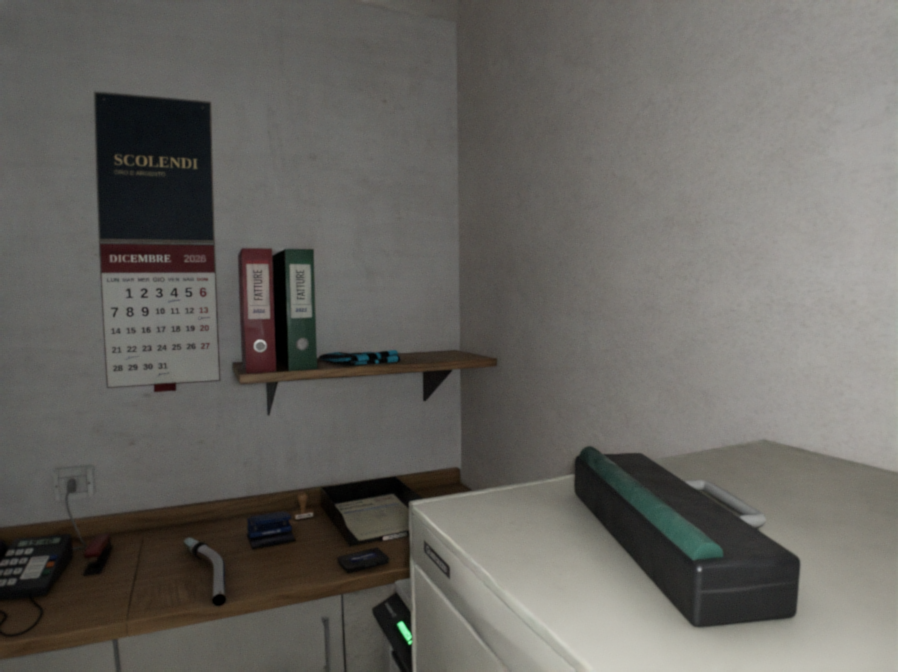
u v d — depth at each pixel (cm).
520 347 165.3
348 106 181.3
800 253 86.9
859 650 36.7
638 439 122.2
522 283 162.8
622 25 120.2
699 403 106.6
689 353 108.4
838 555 50.6
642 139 116.9
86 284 155.0
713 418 103.8
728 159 98.1
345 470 189.0
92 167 153.6
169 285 163.2
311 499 182.0
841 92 79.4
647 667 36.2
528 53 154.2
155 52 157.8
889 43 72.9
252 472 176.9
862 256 78.3
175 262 163.4
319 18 175.6
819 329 84.7
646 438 119.9
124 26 154.0
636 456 66.8
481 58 178.8
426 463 200.8
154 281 161.5
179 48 160.2
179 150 162.0
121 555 145.4
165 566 139.7
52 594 124.8
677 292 110.5
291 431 181.0
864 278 78.2
